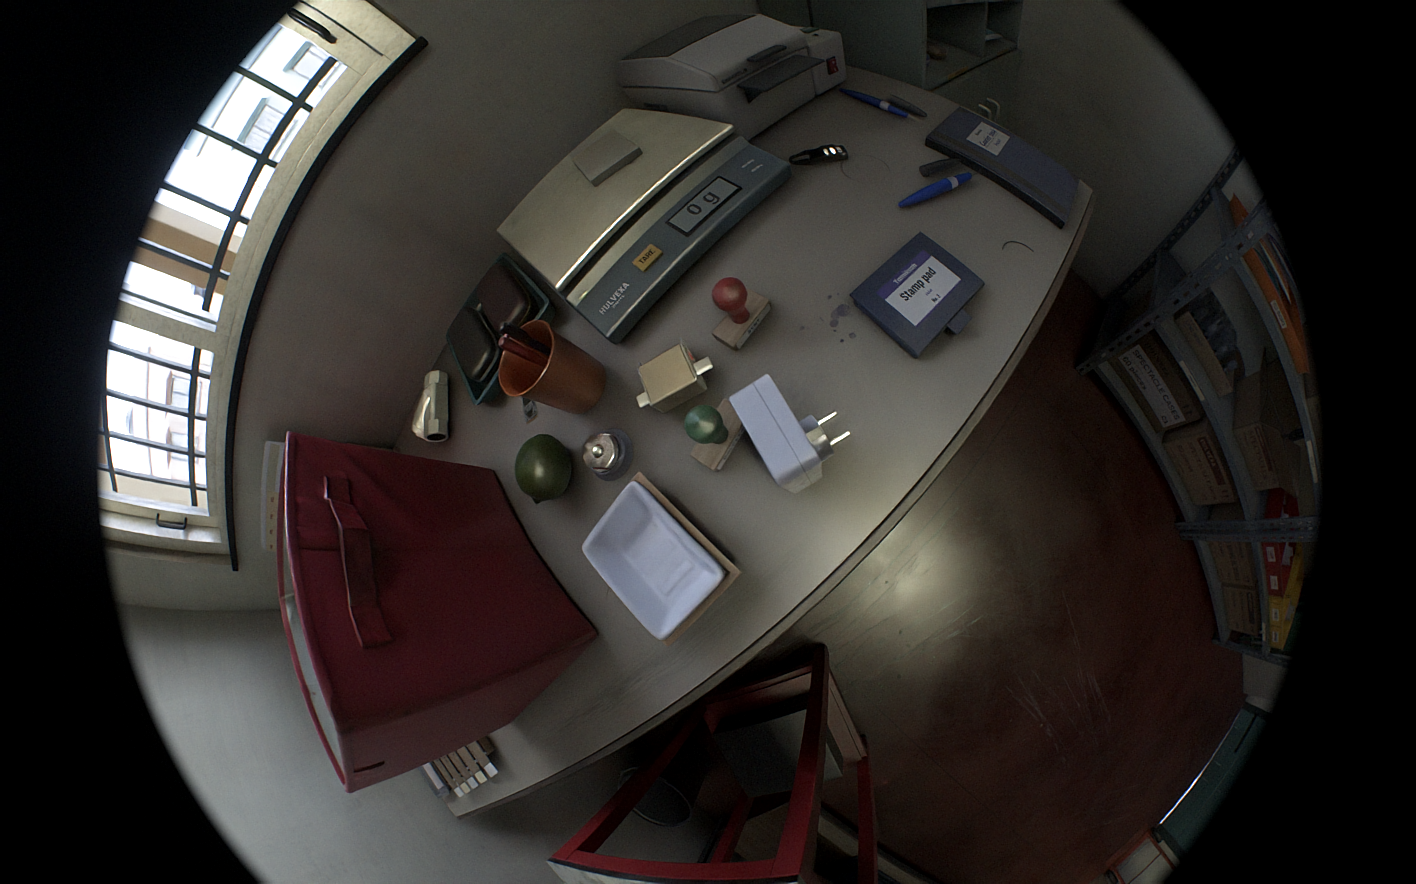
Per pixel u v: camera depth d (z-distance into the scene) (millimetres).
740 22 223
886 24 217
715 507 323
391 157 228
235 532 250
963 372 264
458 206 375
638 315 358
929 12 227
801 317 318
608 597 347
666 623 279
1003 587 838
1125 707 491
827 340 308
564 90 327
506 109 297
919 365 278
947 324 259
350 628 131
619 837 715
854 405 294
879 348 291
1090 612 684
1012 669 773
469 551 289
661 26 292
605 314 351
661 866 277
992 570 861
